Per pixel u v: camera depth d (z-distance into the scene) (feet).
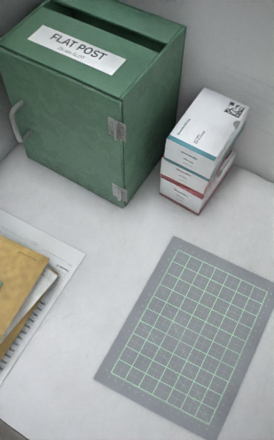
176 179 2.814
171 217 2.963
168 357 2.528
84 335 2.594
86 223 2.938
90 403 2.416
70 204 3.004
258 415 2.386
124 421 2.373
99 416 2.384
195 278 2.754
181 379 2.471
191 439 2.330
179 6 2.418
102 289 2.727
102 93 2.161
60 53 2.286
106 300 2.695
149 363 2.512
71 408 2.402
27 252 2.648
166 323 2.621
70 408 2.402
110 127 2.314
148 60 2.262
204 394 2.432
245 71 2.525
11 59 2.323
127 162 2.613
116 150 2.462
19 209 2.984
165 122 2.873
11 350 2.542
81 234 2.901
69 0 2.499
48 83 2.313
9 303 2.490
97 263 2.807
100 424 2.364
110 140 2.417
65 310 2.664
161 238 2.891
